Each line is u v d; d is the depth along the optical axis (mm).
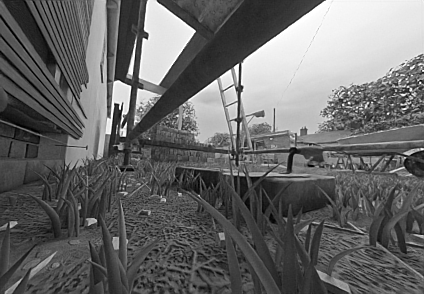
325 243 135
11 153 454
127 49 4379
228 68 186
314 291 57
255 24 128
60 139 668
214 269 96
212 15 1382
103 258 74
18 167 290
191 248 118
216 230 152
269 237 142
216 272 94
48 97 410
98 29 1156
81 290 77
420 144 724
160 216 184
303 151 304
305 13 116
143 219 172
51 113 458
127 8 3186
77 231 129
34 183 374
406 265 107
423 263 112
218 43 160
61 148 671
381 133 1455
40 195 257
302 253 67
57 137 662
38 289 76
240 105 1815
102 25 1346
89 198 190
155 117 411
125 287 67
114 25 1726
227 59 169
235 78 1945
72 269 91
